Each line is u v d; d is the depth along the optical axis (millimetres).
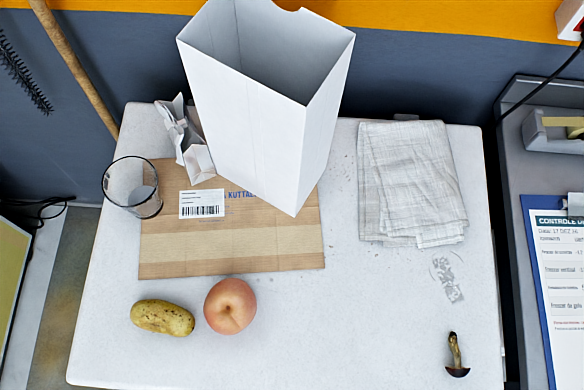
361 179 815
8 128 1174
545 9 694
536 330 740
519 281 770
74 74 851
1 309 1392
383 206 788
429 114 985
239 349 712
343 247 774
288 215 788
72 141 1219
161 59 877
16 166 1398
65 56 803
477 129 860
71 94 1010
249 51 646
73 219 1682
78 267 1619
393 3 711
